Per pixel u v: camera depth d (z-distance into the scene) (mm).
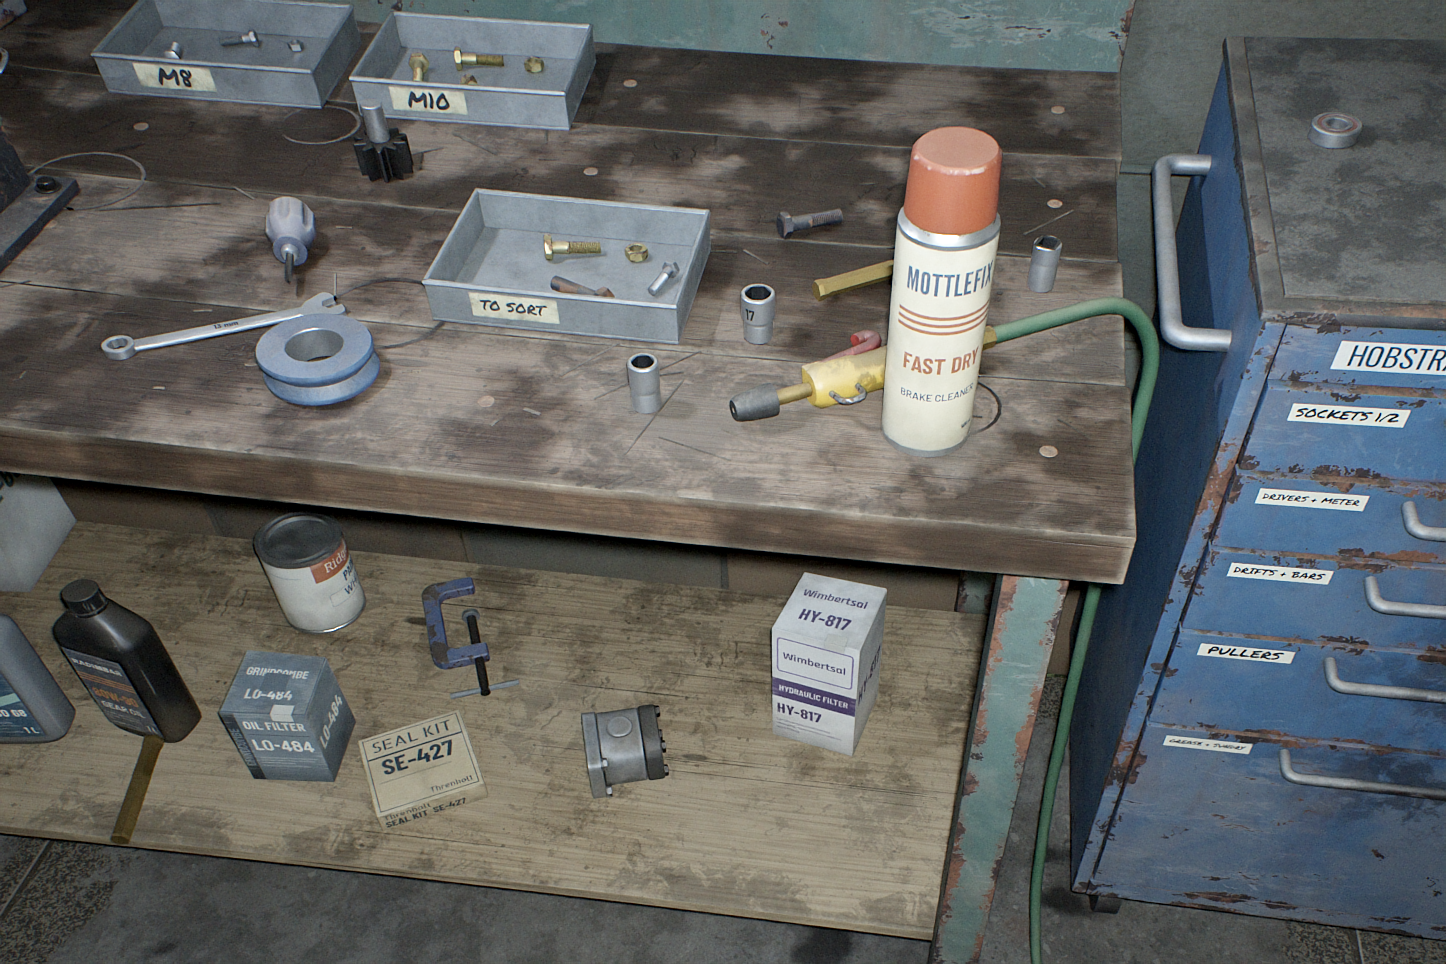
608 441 939
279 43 1333
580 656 1751
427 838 1558
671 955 1679
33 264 1078
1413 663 1219
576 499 916
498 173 1184
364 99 1235
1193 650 1244
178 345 1009
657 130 1241
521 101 1219
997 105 1268
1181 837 1473
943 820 1574
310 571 1693
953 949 1393
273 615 1800
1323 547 1129
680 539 931
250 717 1520
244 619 1794
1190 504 1151
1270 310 970
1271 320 975
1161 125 1358
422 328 1029
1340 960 1680
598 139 1226
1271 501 1098
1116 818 1463
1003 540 889
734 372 994
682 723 1674
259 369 991
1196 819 1443
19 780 1616
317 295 1046
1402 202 1052
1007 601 986
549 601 1819
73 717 1667
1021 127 1239
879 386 963
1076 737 1690
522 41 1315
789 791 1602
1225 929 1707
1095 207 1145
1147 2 1276
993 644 1024
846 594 1545
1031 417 957
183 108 1250
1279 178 1080
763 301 988
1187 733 1336
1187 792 1410
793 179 1180
